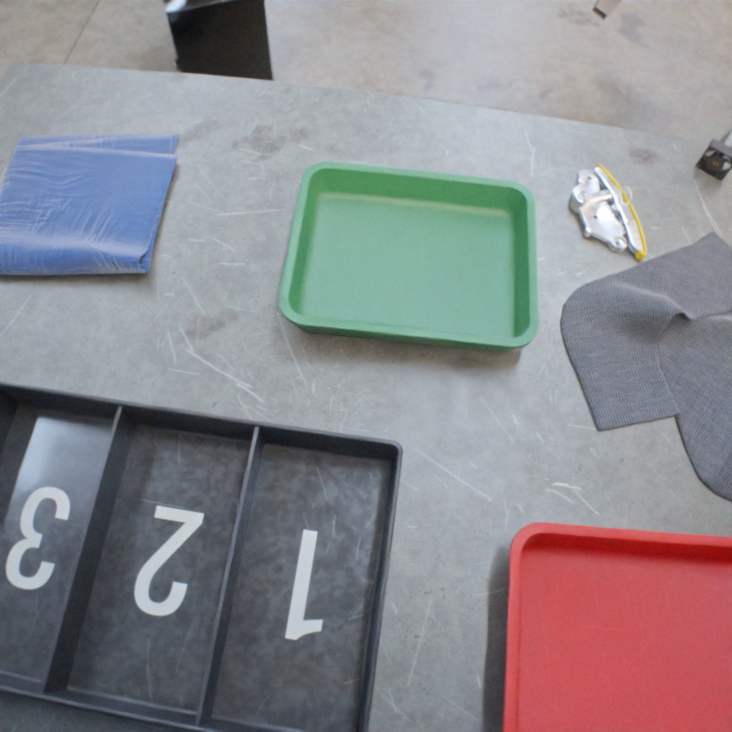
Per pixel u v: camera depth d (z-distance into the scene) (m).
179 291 0.550
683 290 0.558
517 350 0.535
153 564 0.450
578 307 0.550
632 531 0.438
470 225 0.584
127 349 0.526
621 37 1.993
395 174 0.567
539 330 0.544
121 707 0.386
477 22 1.993
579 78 1.897
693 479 0.491
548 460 0.495
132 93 0.651
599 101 1.857
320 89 0.658
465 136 0.635
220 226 0.580
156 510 0.466
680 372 0.527
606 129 0.647
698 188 0.618
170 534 0.459
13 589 0.438
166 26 1.951
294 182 0.603
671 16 2.056
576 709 0.417
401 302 0.548
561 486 0.487
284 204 0.592
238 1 1.512
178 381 0.515
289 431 0.456
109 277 0.555
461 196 0.581
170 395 0.510
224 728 0.380
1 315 0.536
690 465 0.496
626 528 0.474
